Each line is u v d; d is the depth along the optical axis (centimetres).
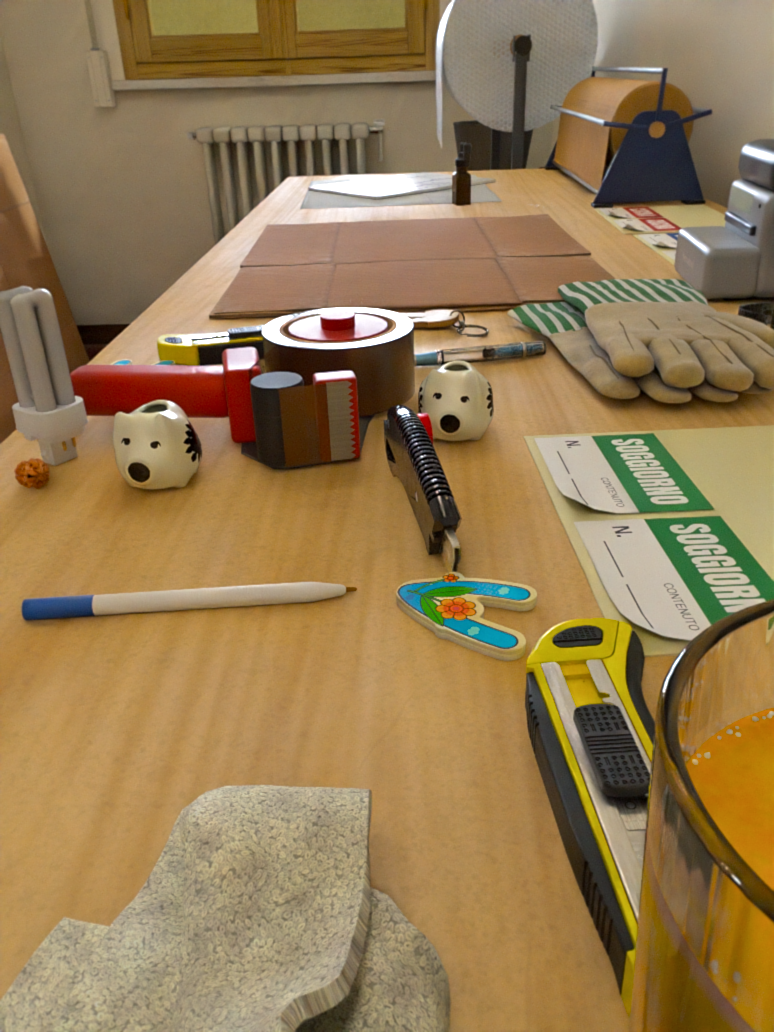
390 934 20.6
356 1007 19.1
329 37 299.2
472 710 31.7
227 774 29.2
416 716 31.5
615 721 27.7
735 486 47.1
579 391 61.8
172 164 319.6
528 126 200.0
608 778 25.6
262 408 49.2
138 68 305.8
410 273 94.6
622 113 132.5
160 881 24.8
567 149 167.8
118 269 337.7
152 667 34.6
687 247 86.6
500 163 275.4
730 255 79.5
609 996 22.0
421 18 296.0
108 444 55.7
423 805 27.7
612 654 31.7
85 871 25.9
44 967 22.2
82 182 323.3
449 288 87.7
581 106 158.1
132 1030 20.2
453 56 193.9
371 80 302.2
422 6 294.4
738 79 134.7
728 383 55.8
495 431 55.6
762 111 125.6
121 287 340.8
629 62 201.0
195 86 304.5
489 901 24.5
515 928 23.7
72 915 24.6
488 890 24.8
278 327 60.0
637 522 43.7
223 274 101.2
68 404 51.7
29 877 25.8
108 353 73.9
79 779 29.3
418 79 301.8
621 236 114.0
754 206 80.7
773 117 121.8
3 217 272.8
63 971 22.1
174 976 21.4
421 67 303.4
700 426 55.2
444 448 53.4
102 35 301.3
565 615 36.9
